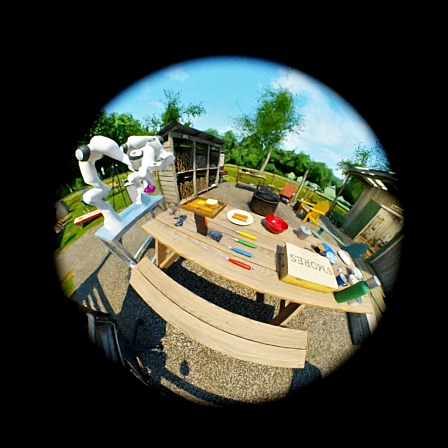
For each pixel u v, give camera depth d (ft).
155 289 1.796
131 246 3.966
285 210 10.136
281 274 1.479
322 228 4.616
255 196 7.471
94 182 0.917
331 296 1.121
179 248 1.757
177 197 7.070
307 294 1.230
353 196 65.188
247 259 1.772
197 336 1.243
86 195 0.817
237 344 1.193
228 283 3.553
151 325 1.814
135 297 2.308
